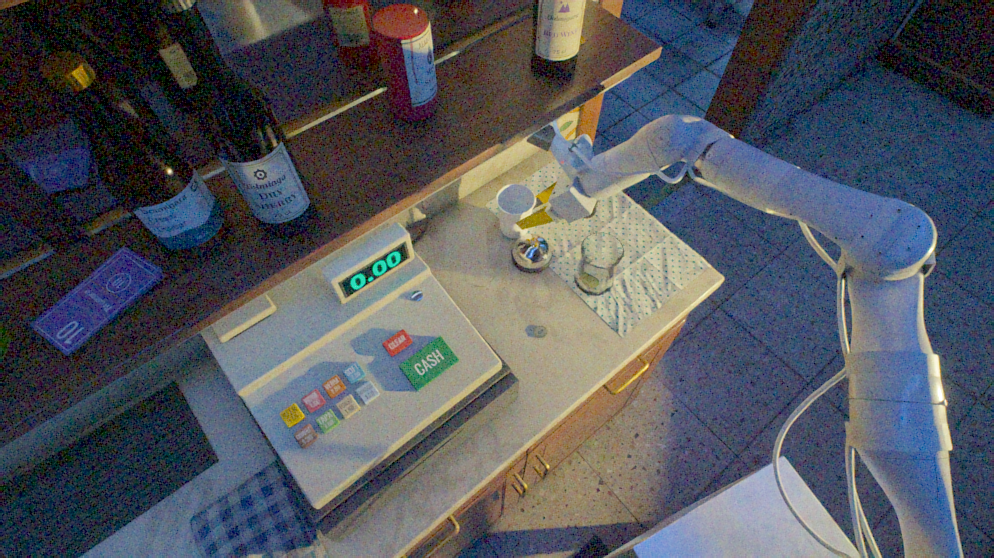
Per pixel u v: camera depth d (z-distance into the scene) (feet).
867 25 7.784
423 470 2.837
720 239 7.389
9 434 1.886
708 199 7.745
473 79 2.810
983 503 5.702
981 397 6.285
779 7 5.921
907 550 2.135
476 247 3.705
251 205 2.110
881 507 5.667
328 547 2.756
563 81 2.808
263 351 2.644
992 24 7.930
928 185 7.905
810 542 2.990
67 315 2.068
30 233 2.177
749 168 2.463
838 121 8.567
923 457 1.990
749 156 2.481
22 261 2.233
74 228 2.227
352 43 2.522
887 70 9.190
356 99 2.754
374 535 2.786
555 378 3.226
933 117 8.621
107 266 2.181
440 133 2.610
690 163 2.669
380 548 2.756
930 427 2.002
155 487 2.879
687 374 6.387
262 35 2.229
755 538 2.997
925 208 7.689
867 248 2.143
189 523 2.810
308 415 2.581
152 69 2.052
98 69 1.941
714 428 6.064
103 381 1.993
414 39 2.266
